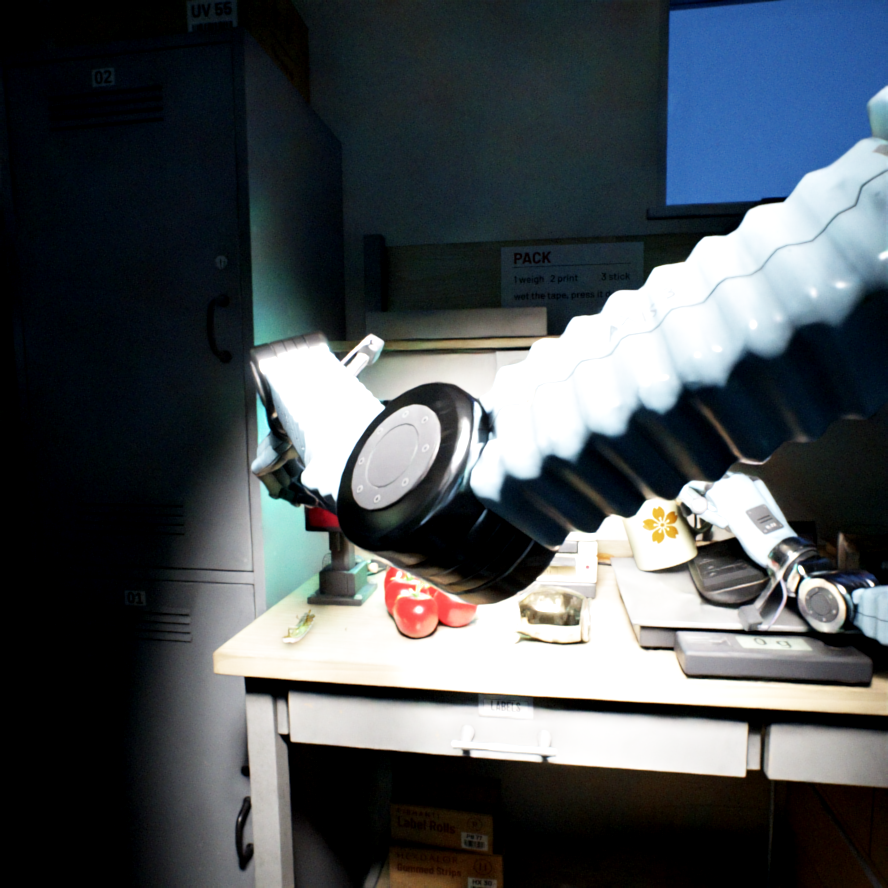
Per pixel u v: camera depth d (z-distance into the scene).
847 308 0.192
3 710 1.157
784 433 0.236
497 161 1.336
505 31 1.306
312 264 1.206
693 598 0.831
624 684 0.701
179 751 1.071
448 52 1.328
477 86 1.326
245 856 1.038
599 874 1.327
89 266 1.004
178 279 0.982
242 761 1.054
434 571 0.288
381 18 1.342
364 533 0.279
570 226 1.327
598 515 0.279
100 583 1.061
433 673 0.735
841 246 0.197
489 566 0.290
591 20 1.278
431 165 1.358
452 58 1.328
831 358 0.203
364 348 0.616
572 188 1.318
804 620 0.744
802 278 0.198
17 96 0.993
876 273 0.184
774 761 0.714
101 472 1.039
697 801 1.412
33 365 1.038
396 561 0.283
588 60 1.287
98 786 1.105
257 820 0.839
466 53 1.323
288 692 0.832
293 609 0.936
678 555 0.923
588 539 0.954
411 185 1.369
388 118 1.362
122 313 1.003
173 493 1.022
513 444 0.254
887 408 1.267
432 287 1.350
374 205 1.386
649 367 0.226
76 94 0.975
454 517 0.265
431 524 0.262
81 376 1.026
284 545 1.088
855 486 1.292
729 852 1.413
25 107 0.993
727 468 0.253
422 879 1.274
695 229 1.289
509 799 1.482
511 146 1.328
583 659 0.750
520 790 1.476
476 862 1.253
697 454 0.240
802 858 1.222
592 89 1.292
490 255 1.324
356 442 0.325
